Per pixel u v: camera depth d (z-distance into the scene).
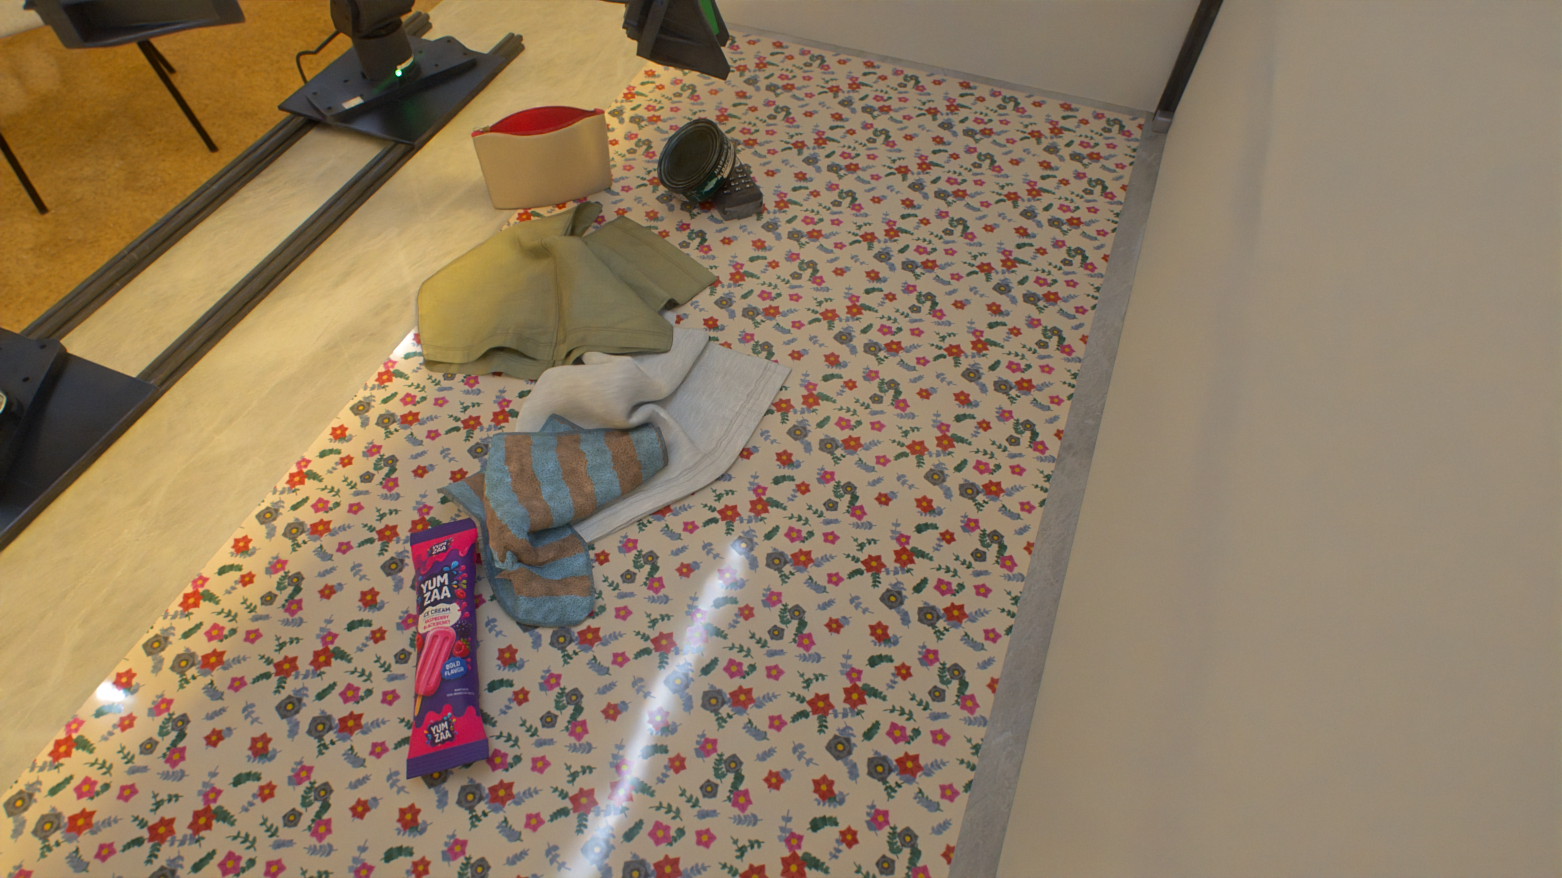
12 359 0.796
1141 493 0.522
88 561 0.715
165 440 0.787
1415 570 0.203
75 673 0.659
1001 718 0.635
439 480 0.759
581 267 0.833
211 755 0.622
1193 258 0.609
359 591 0.697
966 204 0.973
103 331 0.867
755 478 0.759
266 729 0.633
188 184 2.429
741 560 0.711
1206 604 0.340
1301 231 0.379
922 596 0.692
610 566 0.709
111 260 0.897
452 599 0.655
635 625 0.679
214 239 0.946
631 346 0.807
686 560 0.712
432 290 0.876
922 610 0.685
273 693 0.648
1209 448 0.409
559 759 0.619
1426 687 0.184
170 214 0.939
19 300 2.165
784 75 1.125
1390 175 0.299
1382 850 0.180
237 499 0.750
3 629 0.680
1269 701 0.256
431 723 0.610
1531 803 0.145
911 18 1.102
